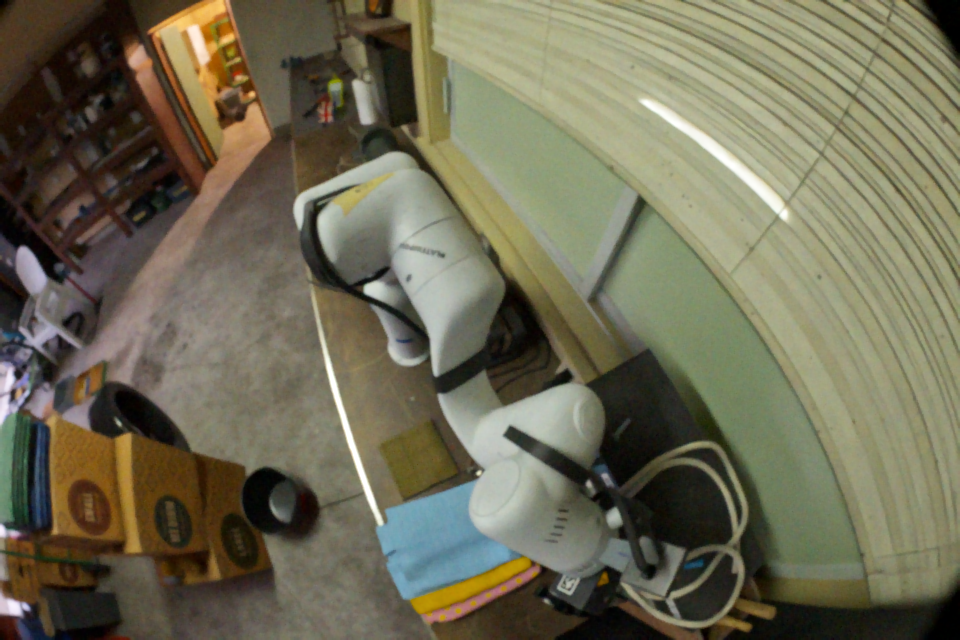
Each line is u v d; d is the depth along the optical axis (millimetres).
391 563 610
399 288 638
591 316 765
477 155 1049
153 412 1539
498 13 497
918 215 82
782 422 361
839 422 205
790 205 219
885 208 115
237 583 1171
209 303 2109
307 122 1688
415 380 860
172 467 940
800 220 216
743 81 203
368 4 982
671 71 276
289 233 2444
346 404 825
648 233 552
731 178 279
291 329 1985
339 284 274
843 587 173
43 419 1432
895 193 99
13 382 1538
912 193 80
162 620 914
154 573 1080
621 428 381
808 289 225
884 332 144
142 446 814
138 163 2500
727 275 332
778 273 262
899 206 98
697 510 323
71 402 1526
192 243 2481
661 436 379
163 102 2070
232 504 1239
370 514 1444
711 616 240
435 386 316
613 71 357
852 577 169
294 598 1176
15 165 1084
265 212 2613
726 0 156
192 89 2570
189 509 923
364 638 1096
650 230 544
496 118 825
